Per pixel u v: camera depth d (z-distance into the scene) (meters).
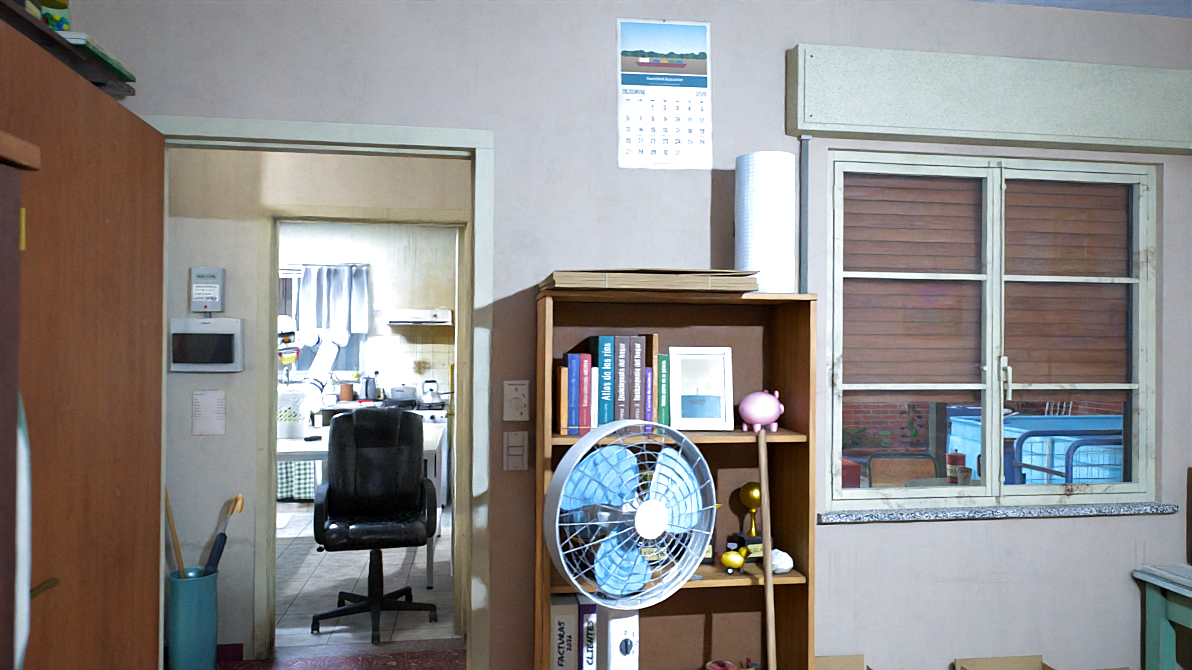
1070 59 2.639
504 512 2.350
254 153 3.673
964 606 2.572
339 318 7.270
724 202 2.456
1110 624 2.651
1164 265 2.689
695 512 1.862
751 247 2.235
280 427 5.144
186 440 3.623
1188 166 2.704
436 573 5.020
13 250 0.924
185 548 3.620
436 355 7.466
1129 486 2.697
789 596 2.297
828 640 2.501
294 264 7.283
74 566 1.689
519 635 2.355
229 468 3.651
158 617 2.185
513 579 2.353
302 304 7.209
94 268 1.772
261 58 2.253
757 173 2.228
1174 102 2.588
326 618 4.028
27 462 1.001
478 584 2.330
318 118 2.275
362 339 7.405
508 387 2.319
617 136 2.404
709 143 2.448
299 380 7.252
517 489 2.356
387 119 2.304
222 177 3.652
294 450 4.605
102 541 1.825
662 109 2.427
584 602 2.085
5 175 0.907
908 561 2.543
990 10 2.595
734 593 2.434
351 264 7.359
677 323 2.410
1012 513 2.561
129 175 1.961
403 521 4.182
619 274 1.980
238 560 3.655
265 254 3.671
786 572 2.221
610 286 1.975
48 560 1.579
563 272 1.959
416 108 2.317
